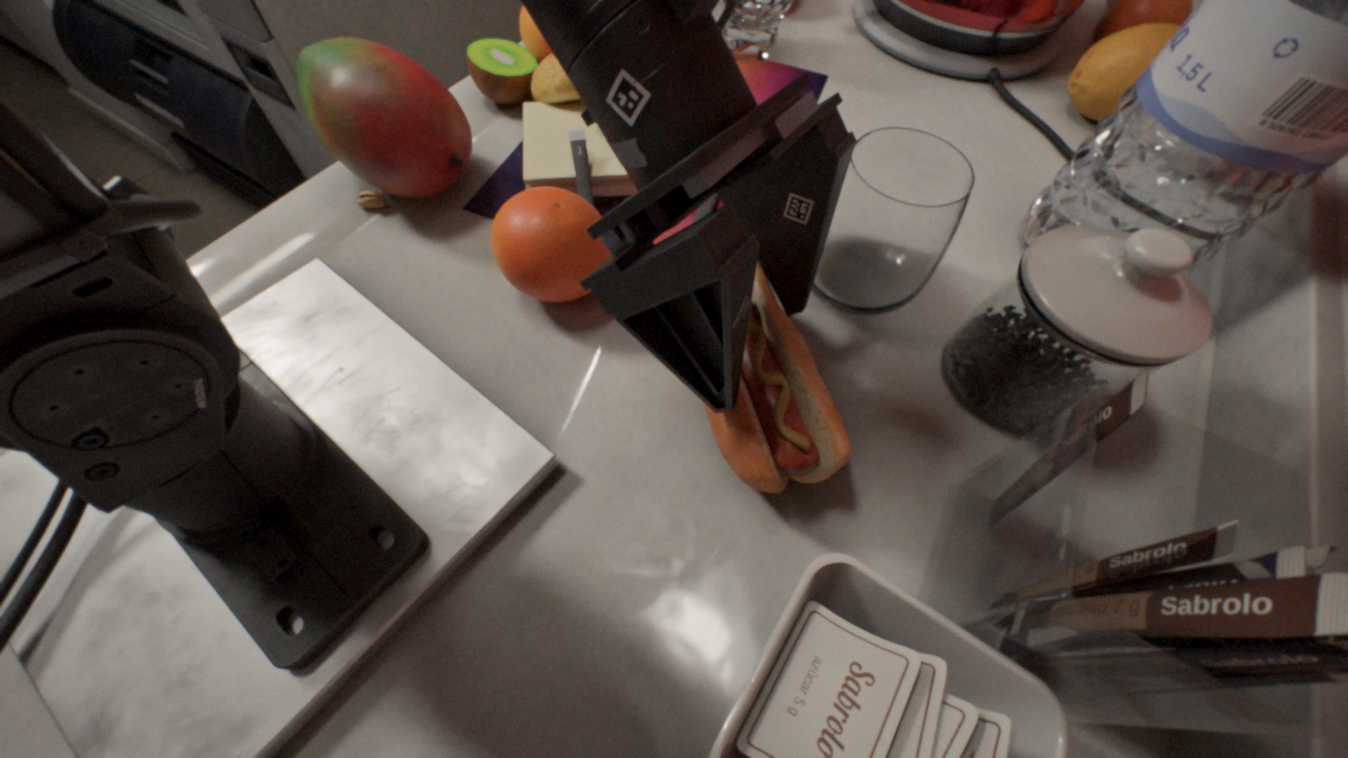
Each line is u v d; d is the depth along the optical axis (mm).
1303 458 243
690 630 248
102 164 1677
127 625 228
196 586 237
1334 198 331
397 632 243
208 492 209
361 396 288
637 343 330
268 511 249
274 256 355
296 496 245
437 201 387
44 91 1854
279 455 234
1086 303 239
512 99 433
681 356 248
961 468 295
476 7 1185
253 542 238
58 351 137
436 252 362
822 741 176
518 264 297
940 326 345
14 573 221
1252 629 139
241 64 983
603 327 335
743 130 193
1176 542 167
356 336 307
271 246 359
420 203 385
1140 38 413
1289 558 144
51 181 117
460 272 354
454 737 224
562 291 309
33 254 123
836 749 173
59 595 233
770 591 258
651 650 243
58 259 129
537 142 381
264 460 225
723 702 234
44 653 222
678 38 191
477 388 309
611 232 225
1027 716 196
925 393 319
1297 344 281
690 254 182
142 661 222
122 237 161
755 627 250
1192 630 153
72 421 151
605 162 373
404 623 245
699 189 187
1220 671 156
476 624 246
